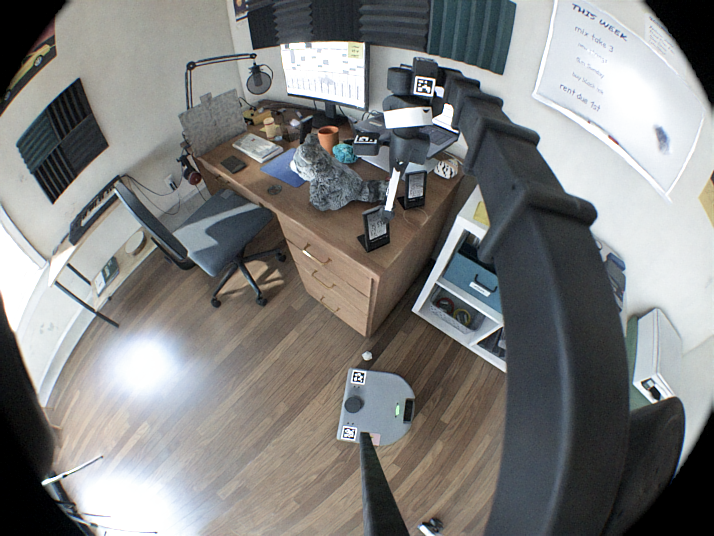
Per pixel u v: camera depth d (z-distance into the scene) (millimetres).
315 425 973
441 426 950
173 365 1089
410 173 628
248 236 1057
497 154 126
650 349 394
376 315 991
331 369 1139
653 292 477
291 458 865
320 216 708
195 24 804
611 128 376
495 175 130
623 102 278
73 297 767
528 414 62
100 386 885
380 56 787
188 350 1154
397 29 623
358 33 717
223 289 1394
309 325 1274
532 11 296
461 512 639
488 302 887
